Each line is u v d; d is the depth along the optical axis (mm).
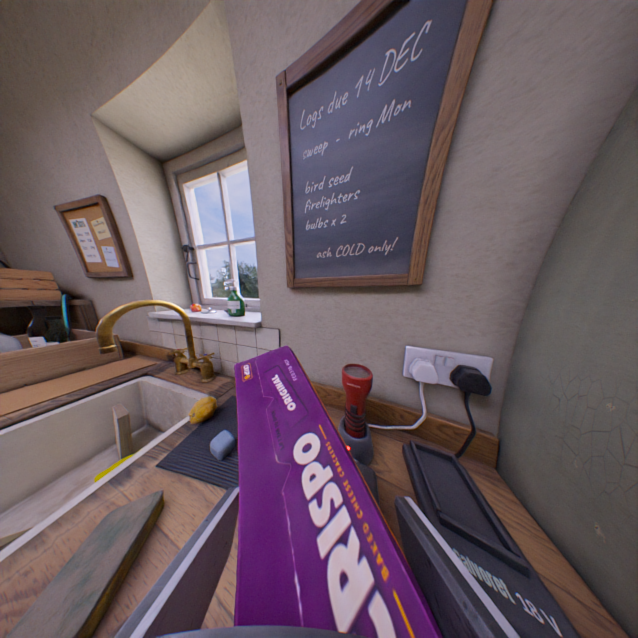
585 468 239
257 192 466
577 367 238
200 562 62
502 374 327
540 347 273
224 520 74
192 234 873
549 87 265
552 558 264
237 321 560
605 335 219
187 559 59
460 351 343
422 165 309
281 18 376
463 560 228
